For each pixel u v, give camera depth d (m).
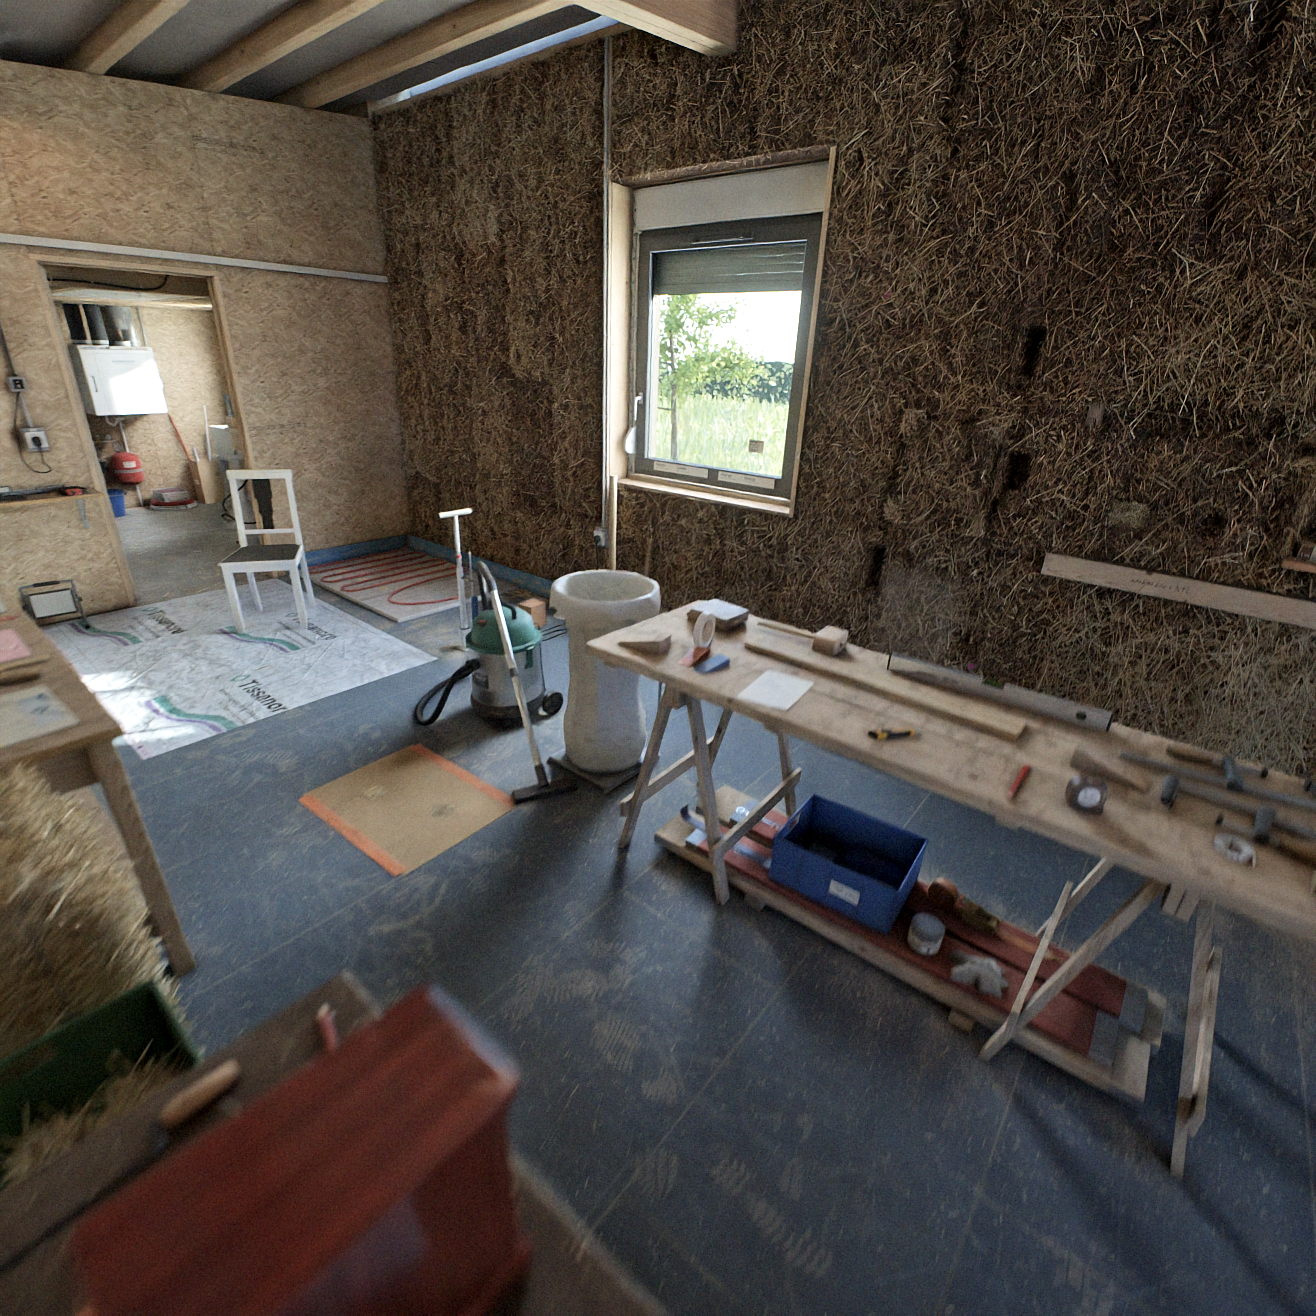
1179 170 2.185
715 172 3.308
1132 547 2.556
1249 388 2.232
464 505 5.251
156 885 1.698
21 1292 0.593
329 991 0.907
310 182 4.440
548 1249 0.650
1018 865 2.382
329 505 5.193
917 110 2.577
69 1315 0.581
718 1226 1.337
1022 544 2.815
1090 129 2.277
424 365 5.056
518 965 1.908
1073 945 2.049
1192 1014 1.326
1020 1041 1.687
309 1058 0.819
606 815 2.558
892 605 3.273
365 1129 0.485
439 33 3.350
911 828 2.556
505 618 3.003
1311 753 2.412
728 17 2.855
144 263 3.897
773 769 2.897
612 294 3.765
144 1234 0.417
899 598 3.264
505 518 4.986
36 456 3.774
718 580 3.933
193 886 2.126
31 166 3.412
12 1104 1.043
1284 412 2.193
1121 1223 1.358
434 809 2.544
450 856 2.312
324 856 2.283
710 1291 1.238
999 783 1.488
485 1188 0.536
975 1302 1.233
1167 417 2.460
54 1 2.862
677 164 3.311
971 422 3.027
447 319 4.714
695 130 3.189
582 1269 0.636
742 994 1.849
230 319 4.322
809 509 3.454
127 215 3.771
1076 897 1.911
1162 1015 1.738
